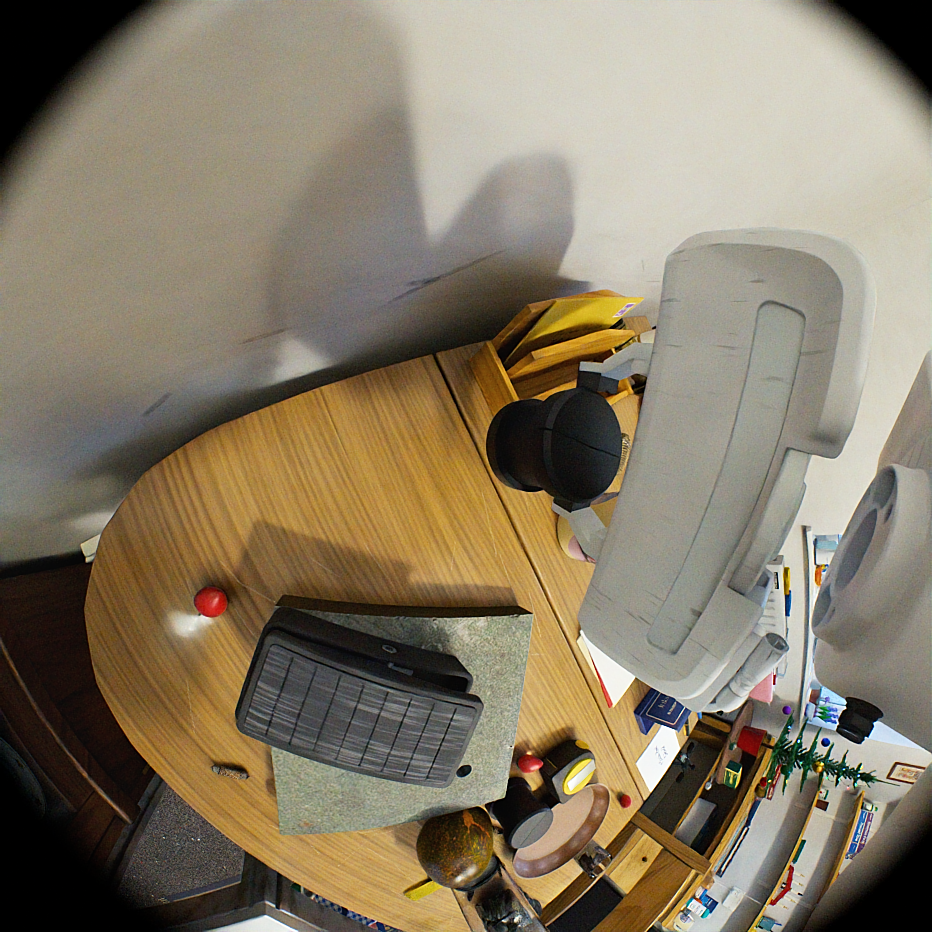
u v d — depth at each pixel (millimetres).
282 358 198
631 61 61
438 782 126
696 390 89
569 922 604
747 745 893
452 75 60
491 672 223
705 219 230
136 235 54
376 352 279
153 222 55
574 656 310
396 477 241
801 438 60
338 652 145
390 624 193
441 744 134
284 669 119
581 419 134
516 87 71
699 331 85
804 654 882
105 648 103
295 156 68
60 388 71
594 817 266
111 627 110
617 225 209
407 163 95
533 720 265
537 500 309
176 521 152
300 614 158
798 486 58
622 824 310
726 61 53
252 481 185
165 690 121
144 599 129
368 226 123
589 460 138
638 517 113
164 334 103
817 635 54
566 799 229
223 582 163
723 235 68
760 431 74
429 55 50
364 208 110
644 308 586
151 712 109
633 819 347
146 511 141
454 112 77
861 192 178
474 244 178
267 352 179
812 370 55
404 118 73
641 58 59
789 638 944
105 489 174
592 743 300
